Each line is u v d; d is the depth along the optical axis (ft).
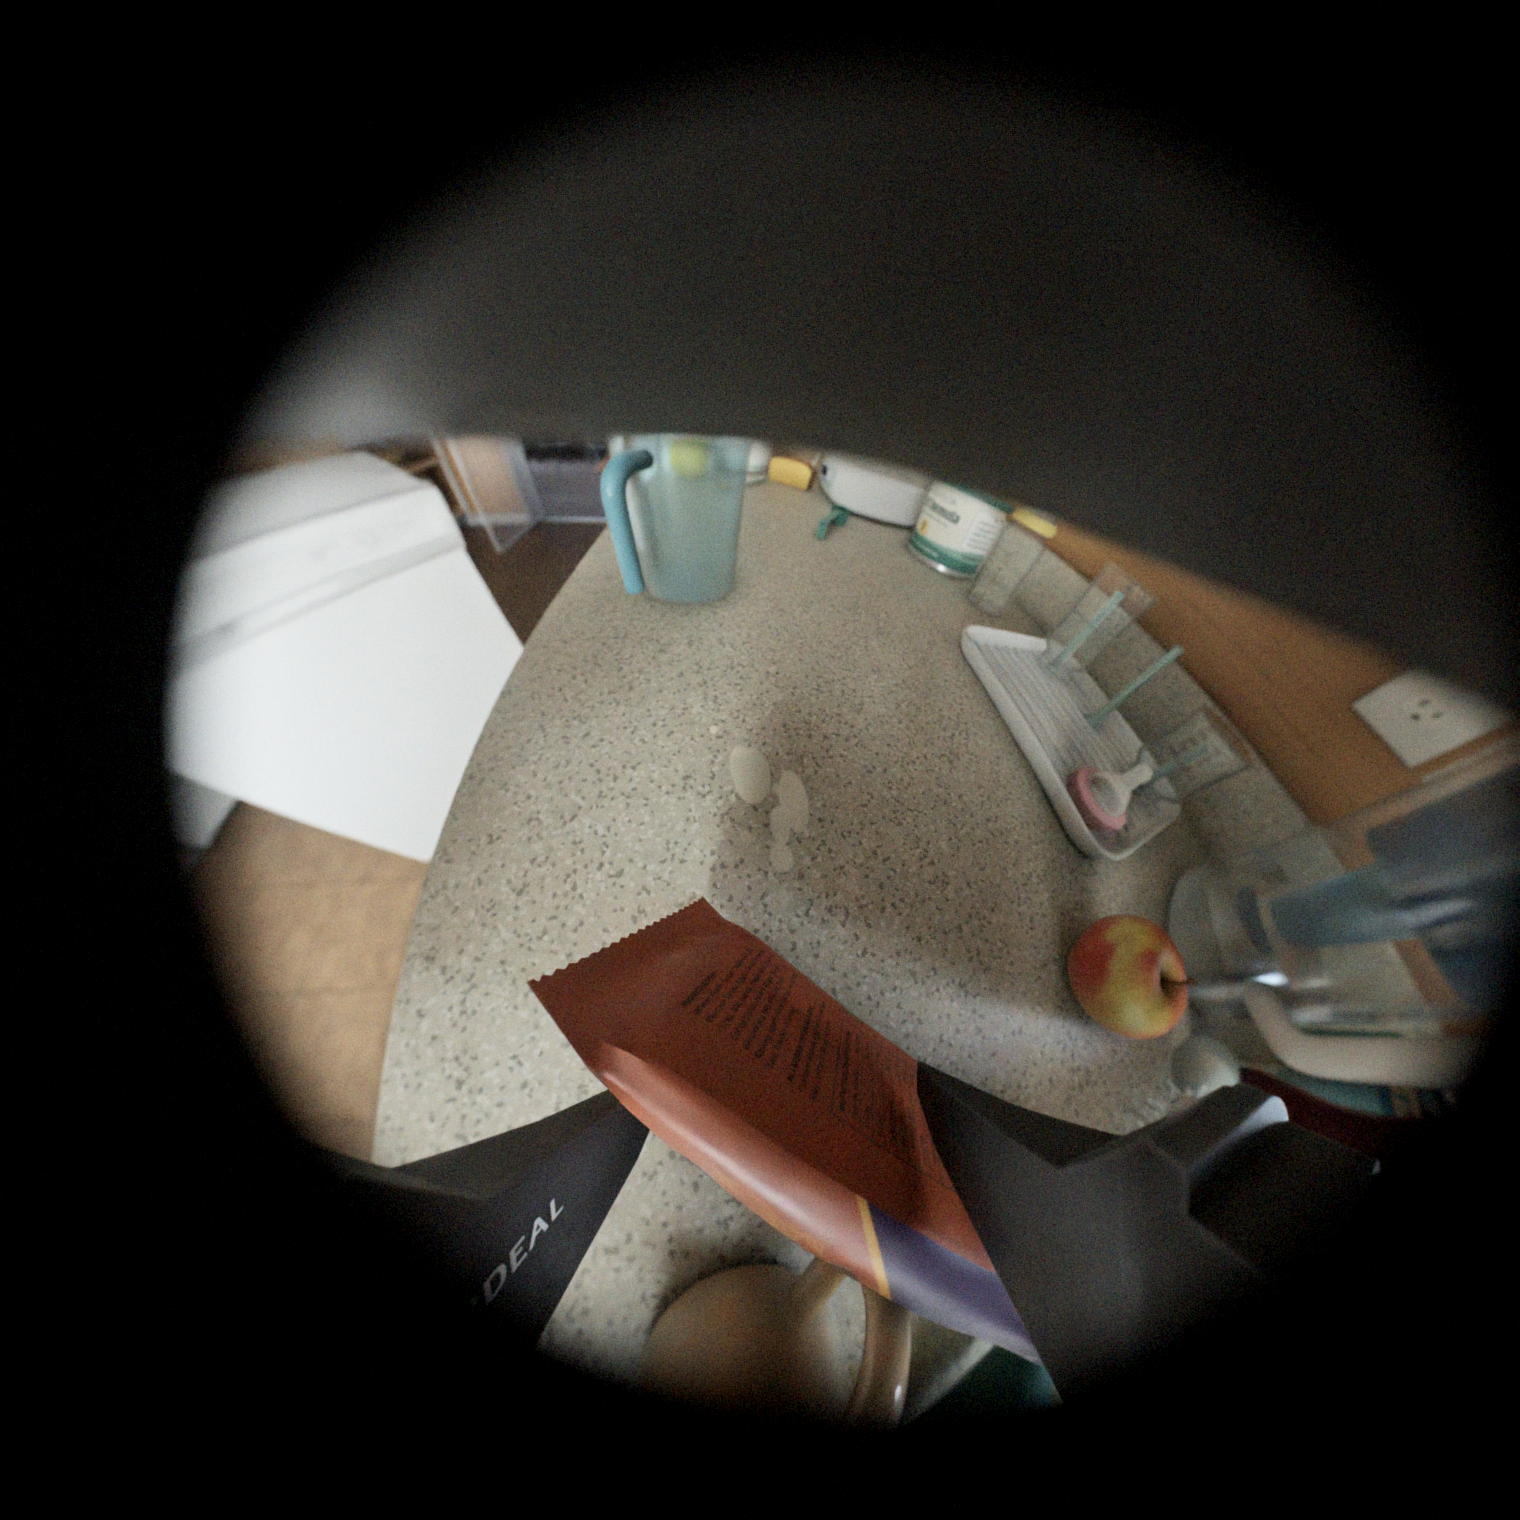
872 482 1.494
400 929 1.391
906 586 1.207
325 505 0.612
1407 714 0.360
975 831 0.587
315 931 1.013
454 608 1.374
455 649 1.480
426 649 1.297
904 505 1.642
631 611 0.663
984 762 0.715
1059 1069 0.342
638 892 0.353
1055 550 1.368
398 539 0.901
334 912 1.159
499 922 0.262
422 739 1.438
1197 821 0.854
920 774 0.634
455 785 1.778
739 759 0.527
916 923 0.446
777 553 1.064
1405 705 0.363
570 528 5.642
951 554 1.384
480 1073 0.168
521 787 0.364
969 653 0.940
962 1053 0.339
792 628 0.803
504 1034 0.200
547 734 0.426
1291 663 0.611
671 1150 0.195
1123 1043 0.381
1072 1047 0.367
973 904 0.491
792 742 0.586
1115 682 1.135
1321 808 0.547
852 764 0.598
